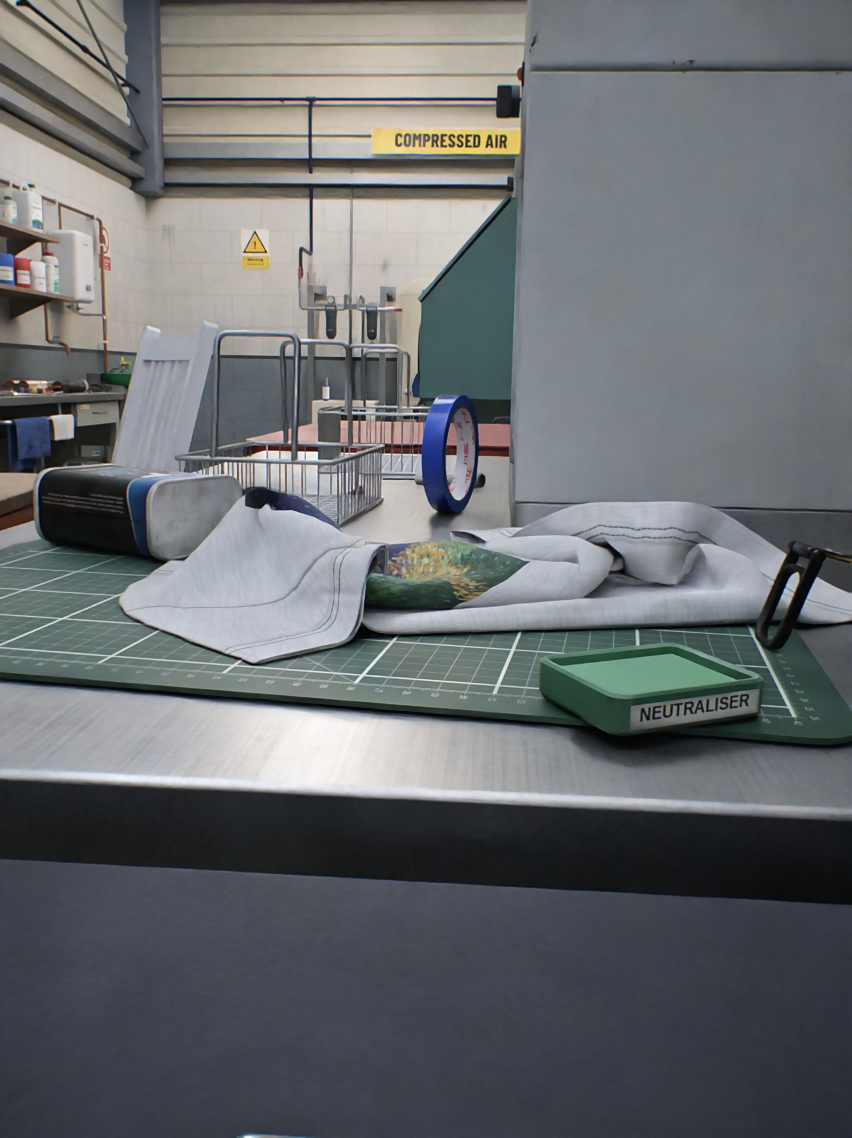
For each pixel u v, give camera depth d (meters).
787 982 0.191
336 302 6.916
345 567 0.427
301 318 7.360
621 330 0.652
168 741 0.310
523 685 0.363
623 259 0.644
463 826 0.277
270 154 7.098
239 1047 0.170
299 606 0.451
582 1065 0.167
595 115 0.630
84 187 6.230
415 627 0.429
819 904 0.221
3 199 5.231
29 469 5.538
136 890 0.221
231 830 0.283
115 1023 0.175
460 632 0.438
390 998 0.184
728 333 0.647
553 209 0.642
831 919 0.214
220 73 7.104
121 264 6.875
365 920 0.210
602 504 0.525
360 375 7.402
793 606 0.409
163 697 0.352
